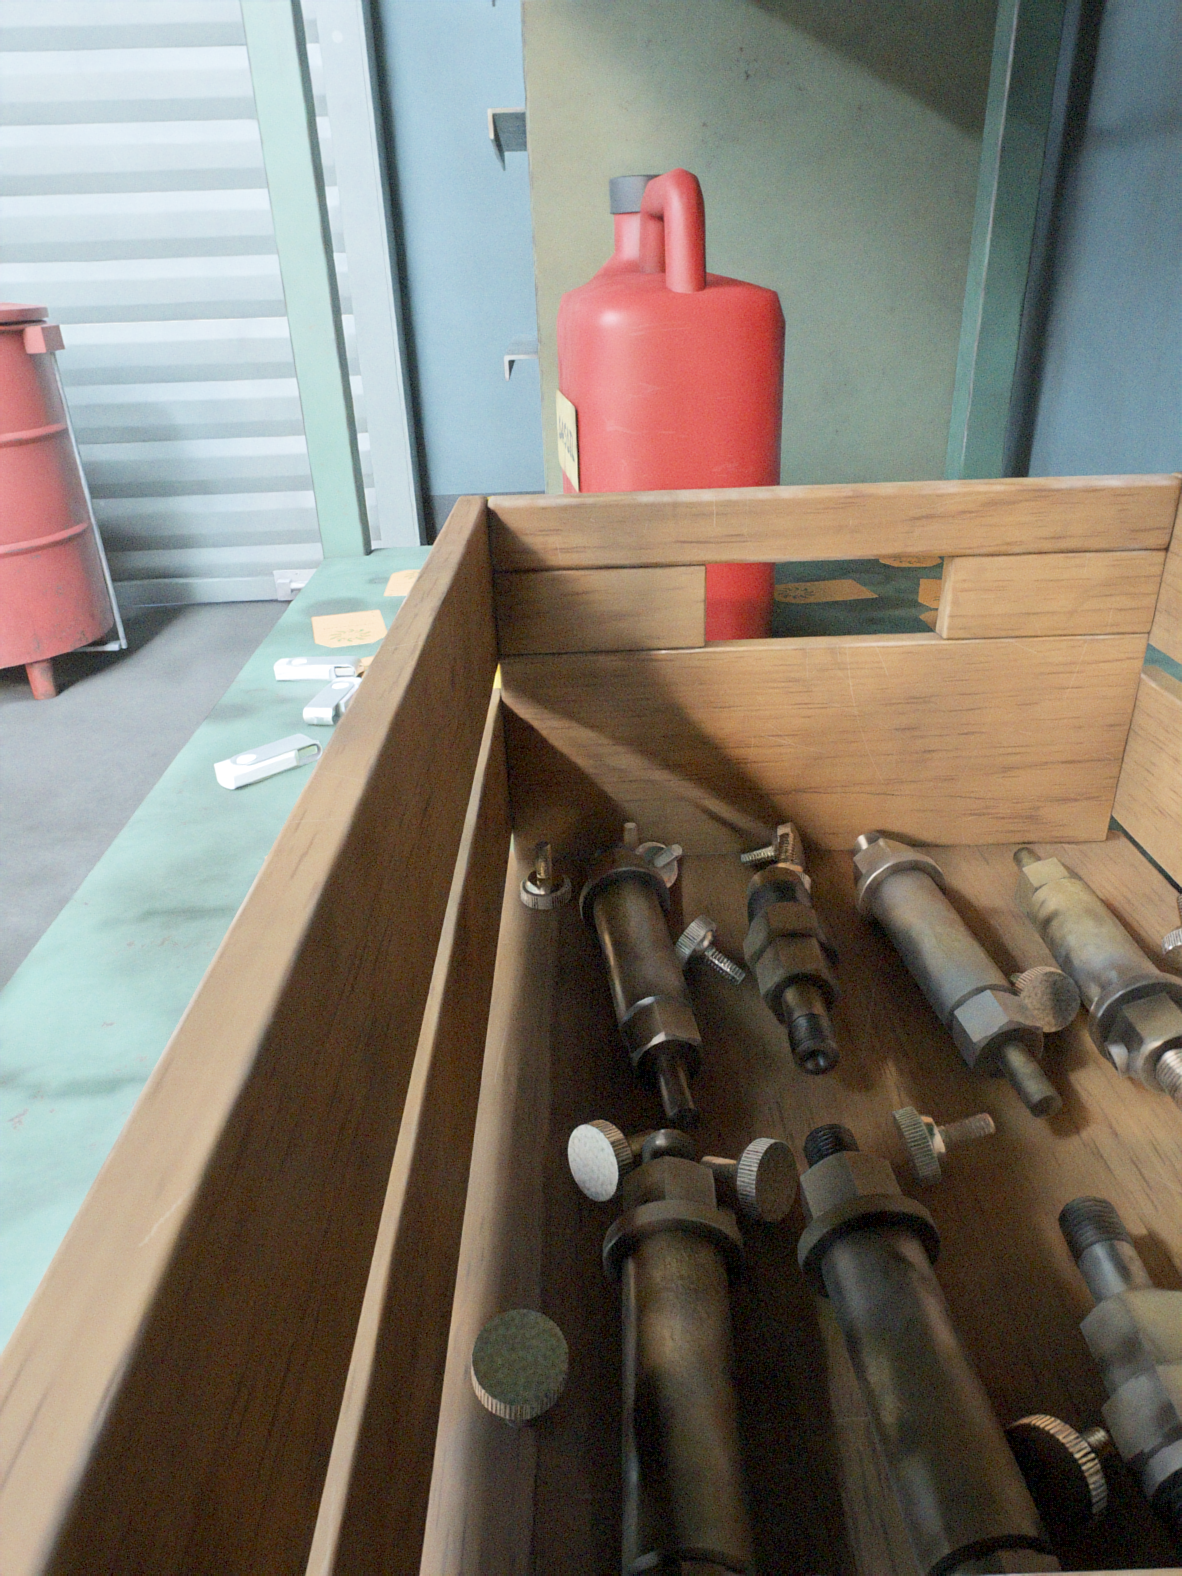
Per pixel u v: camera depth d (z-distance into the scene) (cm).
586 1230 26.7
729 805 42.3
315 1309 12.7
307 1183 12.5
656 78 89.3
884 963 36.3
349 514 94.1
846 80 90.1
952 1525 18.2
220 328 139.1
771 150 92.1
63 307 137.5
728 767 41.5
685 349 57.5
